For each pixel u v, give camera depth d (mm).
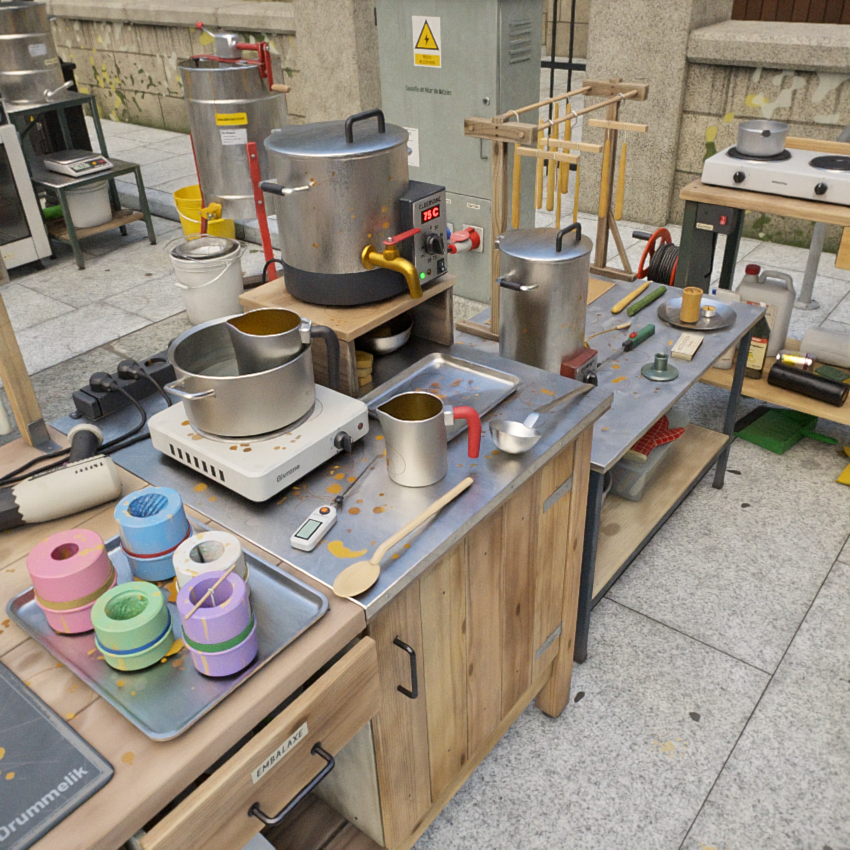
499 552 1352
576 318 1730
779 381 2614
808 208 2259
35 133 5043
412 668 1162
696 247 2681
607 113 2284
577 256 1644
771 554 2336
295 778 974
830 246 3999
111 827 784
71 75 4957
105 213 4587
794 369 2595
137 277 4343
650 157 4289
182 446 1248
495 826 1673
